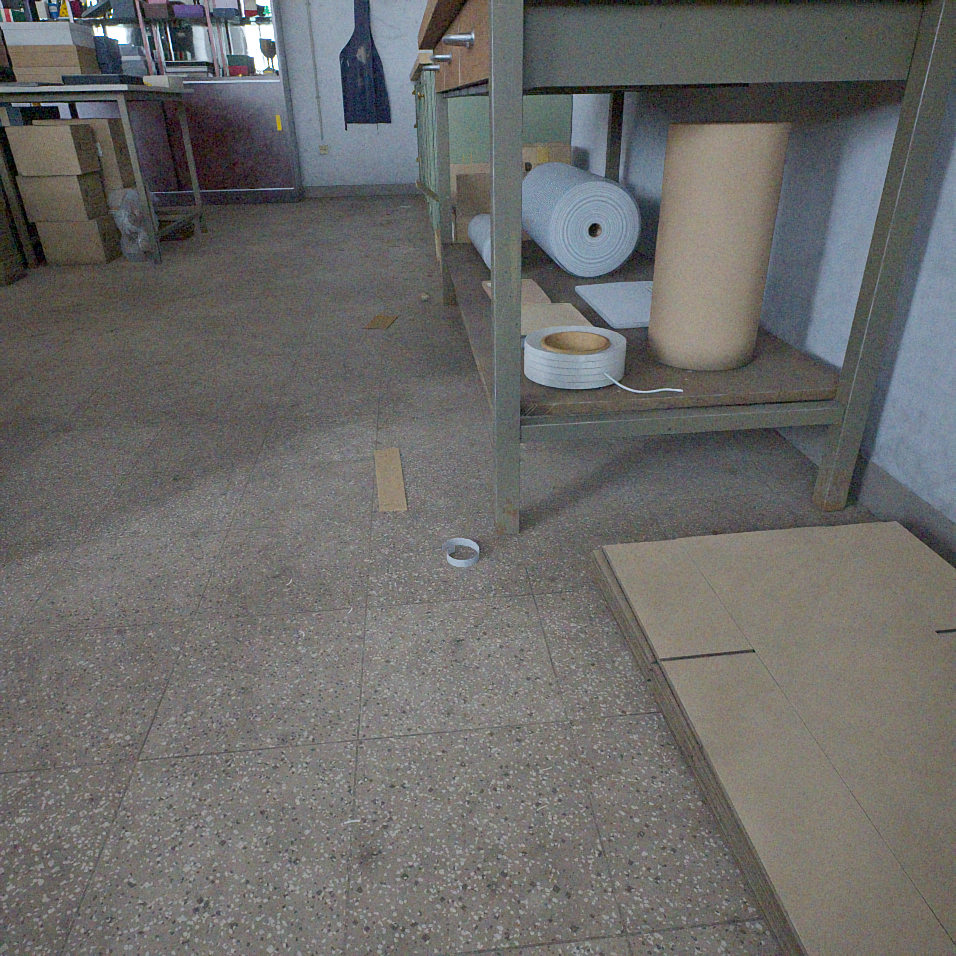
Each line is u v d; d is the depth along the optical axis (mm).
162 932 645
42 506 1344
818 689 785
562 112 3267
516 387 1101
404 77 5461
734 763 700
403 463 1476
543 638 988
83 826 742
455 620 1026
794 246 1473
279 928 646
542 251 2342
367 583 1109
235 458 1512
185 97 5103
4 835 735
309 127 5553
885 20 954
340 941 635
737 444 1527
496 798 763
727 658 831
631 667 934
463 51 1275
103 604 1074
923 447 1134
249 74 5096
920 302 1119
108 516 1307
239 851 714
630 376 1272
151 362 2095
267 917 655
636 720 855
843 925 561
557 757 809
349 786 779
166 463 1497
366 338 2269
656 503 1311
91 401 1824
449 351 2135
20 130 3139
